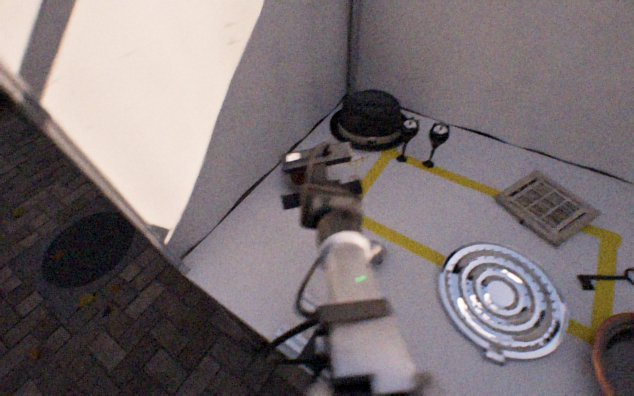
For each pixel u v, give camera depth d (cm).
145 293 160.4
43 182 216.3
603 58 71.2
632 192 83.0
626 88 72.2
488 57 84.4
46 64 39.7
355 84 115.2
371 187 88.8
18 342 148.2
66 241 183.3
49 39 38.8
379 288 69.8
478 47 83.8
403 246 76.2
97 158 50.3
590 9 66.6
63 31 39.5
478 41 82.9
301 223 42.0
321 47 90.9
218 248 78.5
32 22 36.8
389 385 20.4
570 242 74.6
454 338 62.4
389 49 99.1
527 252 73.5
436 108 103.6
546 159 92.2
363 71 111.2
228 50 63.2
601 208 80.3
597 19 66.9
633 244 73.5
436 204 83.8
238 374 134.6
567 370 58.0
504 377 57.8
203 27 56.2
